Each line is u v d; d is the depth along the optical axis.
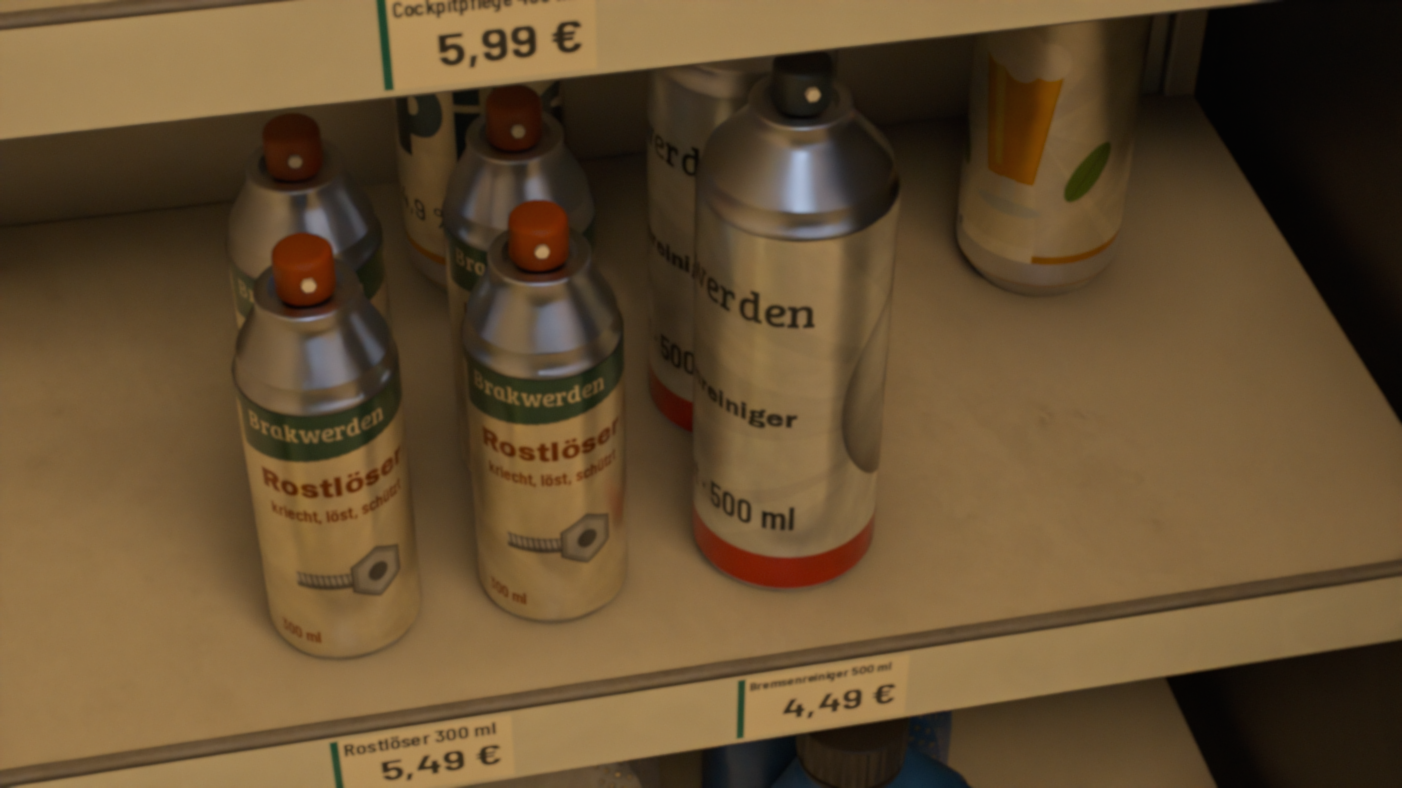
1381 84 0.938
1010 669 0.849
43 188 0.998
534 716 0.813
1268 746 1.144
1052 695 1.215
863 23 0.699
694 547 0.868
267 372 0.747
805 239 0.747
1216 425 0.920
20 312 0.963
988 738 1.194
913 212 1.018
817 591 0.852
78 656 0.826
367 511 0.783
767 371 0.783
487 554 0.830
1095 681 0.863
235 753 0.794
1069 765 1.181
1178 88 1.083
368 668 0.823
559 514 0.803
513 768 0.828
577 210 0.817
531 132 0.802
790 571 0.842
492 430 0.785
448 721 0.806
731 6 0.686
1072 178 0.929
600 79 1.020
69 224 1.007
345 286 0.749
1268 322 0.966
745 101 0.804
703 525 0.852
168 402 0.924
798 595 0.851
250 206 0.795
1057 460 0.904
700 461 0.835
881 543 0.871
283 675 0.821
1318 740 1.084
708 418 0.815
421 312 0.966
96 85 0.660
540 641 0.833
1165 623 0.850
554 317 0.757
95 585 0.851
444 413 0.921
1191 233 1.009
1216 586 0.856
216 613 0.842
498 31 0.675
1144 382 0.938
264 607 0.844
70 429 0.912
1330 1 0.973
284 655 0.827
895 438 0.913
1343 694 1.050
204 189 1.015
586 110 1.029
